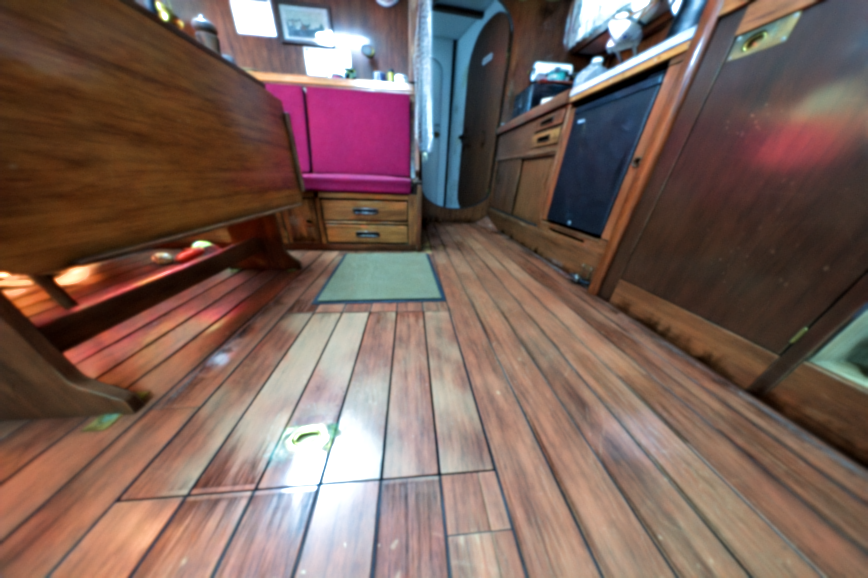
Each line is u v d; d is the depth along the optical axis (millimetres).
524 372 570
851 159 409
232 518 313
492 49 1988
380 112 1585
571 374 570
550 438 426
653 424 458
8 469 354
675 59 700
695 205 633
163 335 645
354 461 381
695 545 306
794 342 469
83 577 264
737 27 550
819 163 441
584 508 337
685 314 657
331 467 372
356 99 1561
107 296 522
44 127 298
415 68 1546
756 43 527
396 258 1280
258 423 432
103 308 504
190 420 433
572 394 516
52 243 304
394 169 1677
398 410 466
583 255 1075
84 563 274
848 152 412
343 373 547
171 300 815
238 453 386
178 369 540
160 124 437
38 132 293
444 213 2364
